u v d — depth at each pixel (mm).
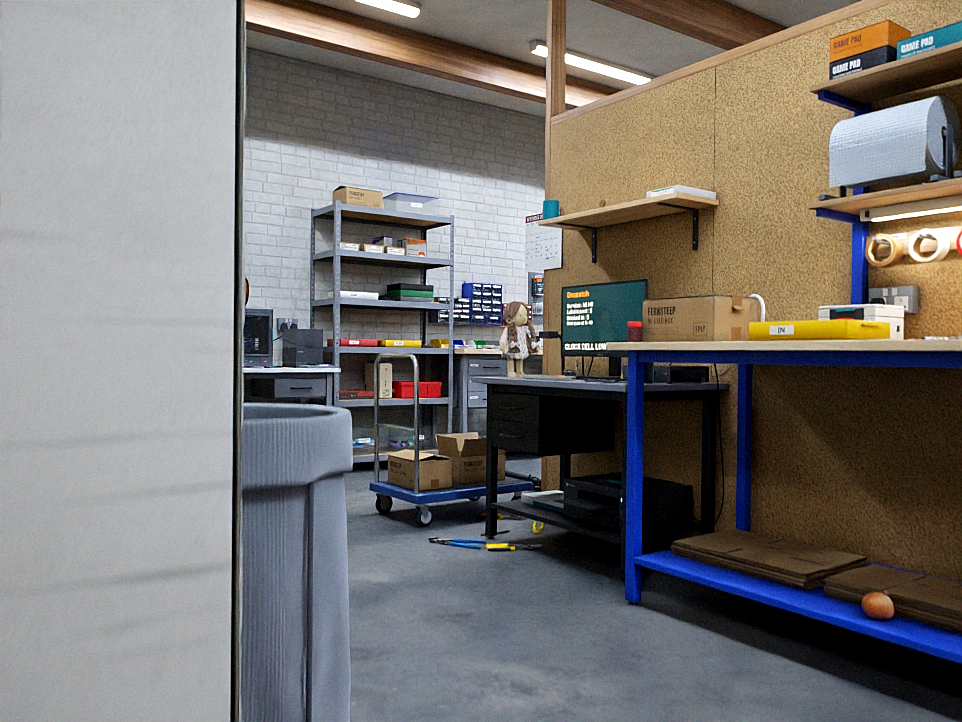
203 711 550
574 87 6012
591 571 3099
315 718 1360
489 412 3622
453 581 2941
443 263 5958
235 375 570
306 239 5794
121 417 516
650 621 2521
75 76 498
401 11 4752
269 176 5625
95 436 507
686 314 2504
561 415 3401
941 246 2381
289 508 1290
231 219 556
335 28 4873
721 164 3202
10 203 478
